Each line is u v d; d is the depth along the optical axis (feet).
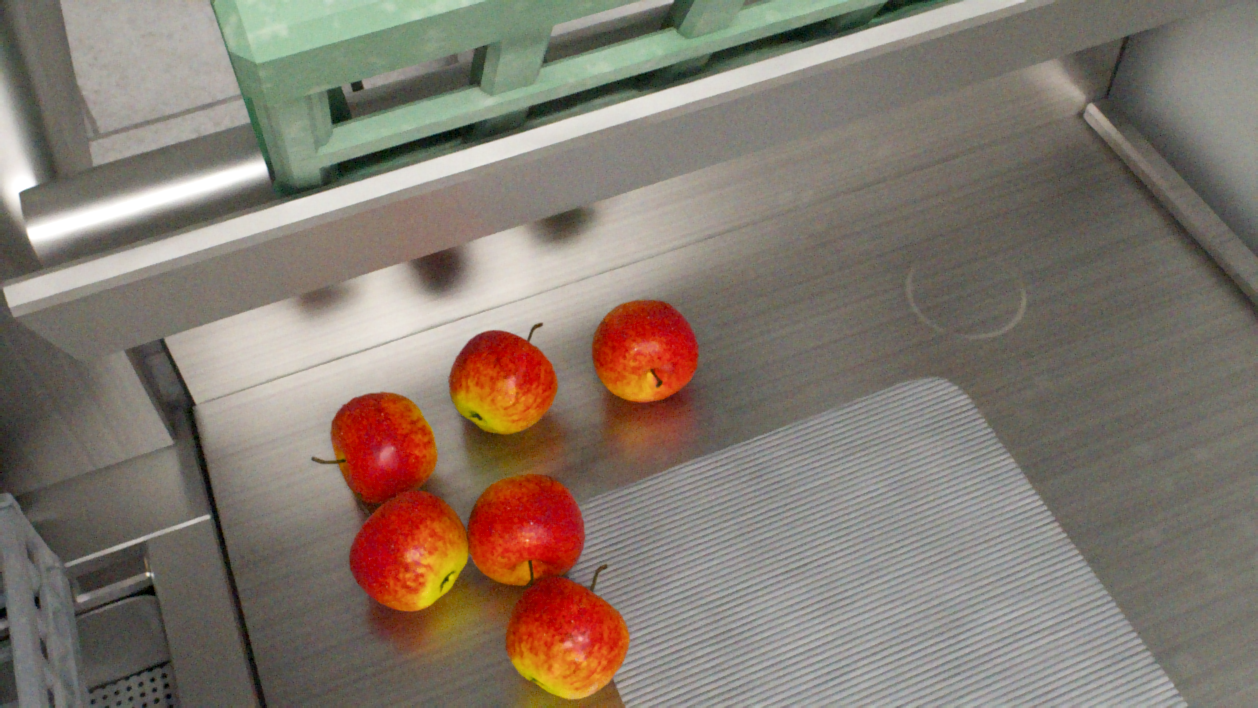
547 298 3.304
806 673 2.673
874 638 2.714
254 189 0.835
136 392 2.885
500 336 2.952
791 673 2.674
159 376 3.134
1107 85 3.711
